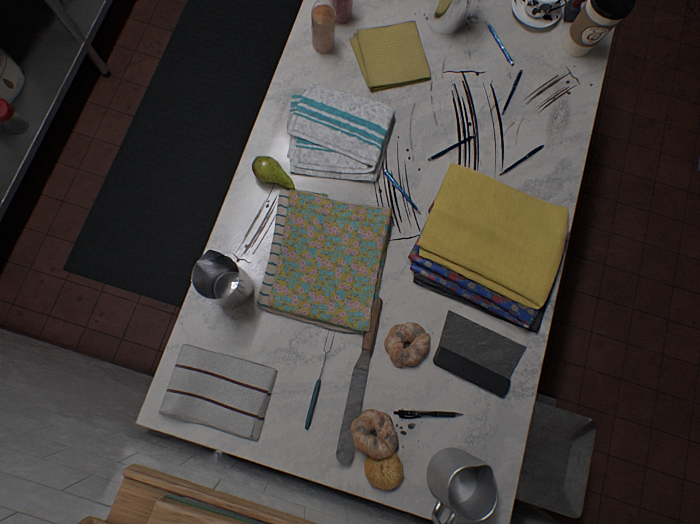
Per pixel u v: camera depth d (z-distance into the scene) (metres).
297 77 1.028
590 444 1.231
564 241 0.933
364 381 0.891
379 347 0.910
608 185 2.000
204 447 0.924
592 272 1.911
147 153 1.917
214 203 1.886
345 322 0.890
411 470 0.864
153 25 2.052
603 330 1.861
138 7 2.068
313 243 0.931
